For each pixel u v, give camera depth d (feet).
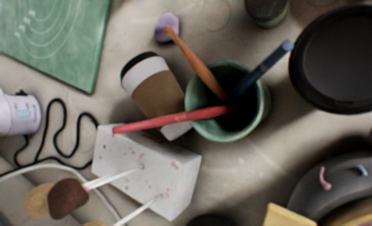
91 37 1.166
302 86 0.411
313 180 0.551
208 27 0.867
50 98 1.450
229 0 0.819
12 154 1.775
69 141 1.369
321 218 0.518
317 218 0.480
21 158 1.701
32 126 1.475
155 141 0.946
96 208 1.275
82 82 1.223
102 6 1.112
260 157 0.796
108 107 1.176
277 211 0.477
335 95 0.385
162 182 0.820
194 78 0.590
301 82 0.409
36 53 1.449
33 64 1.475
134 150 0.880
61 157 1.423
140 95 0.806
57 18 1.311
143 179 0.866
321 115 0.693
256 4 0.663
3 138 1.844
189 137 0.938
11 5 1.593
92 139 1.256
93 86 1.207
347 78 0.377
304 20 0.701
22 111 1.399
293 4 0.714
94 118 1.224
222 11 0.835
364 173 0.438
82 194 0.574
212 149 0.889
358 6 0.363
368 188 0.424
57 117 1.421
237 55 0.817
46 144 1.506
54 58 1.347
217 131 0.622
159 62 0.838
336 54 0.385
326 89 0.392
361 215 0.389
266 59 0.347
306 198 0.510
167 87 0.803
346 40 0.377
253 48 0.786
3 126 1.336
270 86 0.765
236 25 0.812
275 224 0.480
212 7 0.854
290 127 0.740
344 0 0.645
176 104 0.796
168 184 0.807
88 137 1.273
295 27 0.715
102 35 1.140
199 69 0.527
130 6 1.062
